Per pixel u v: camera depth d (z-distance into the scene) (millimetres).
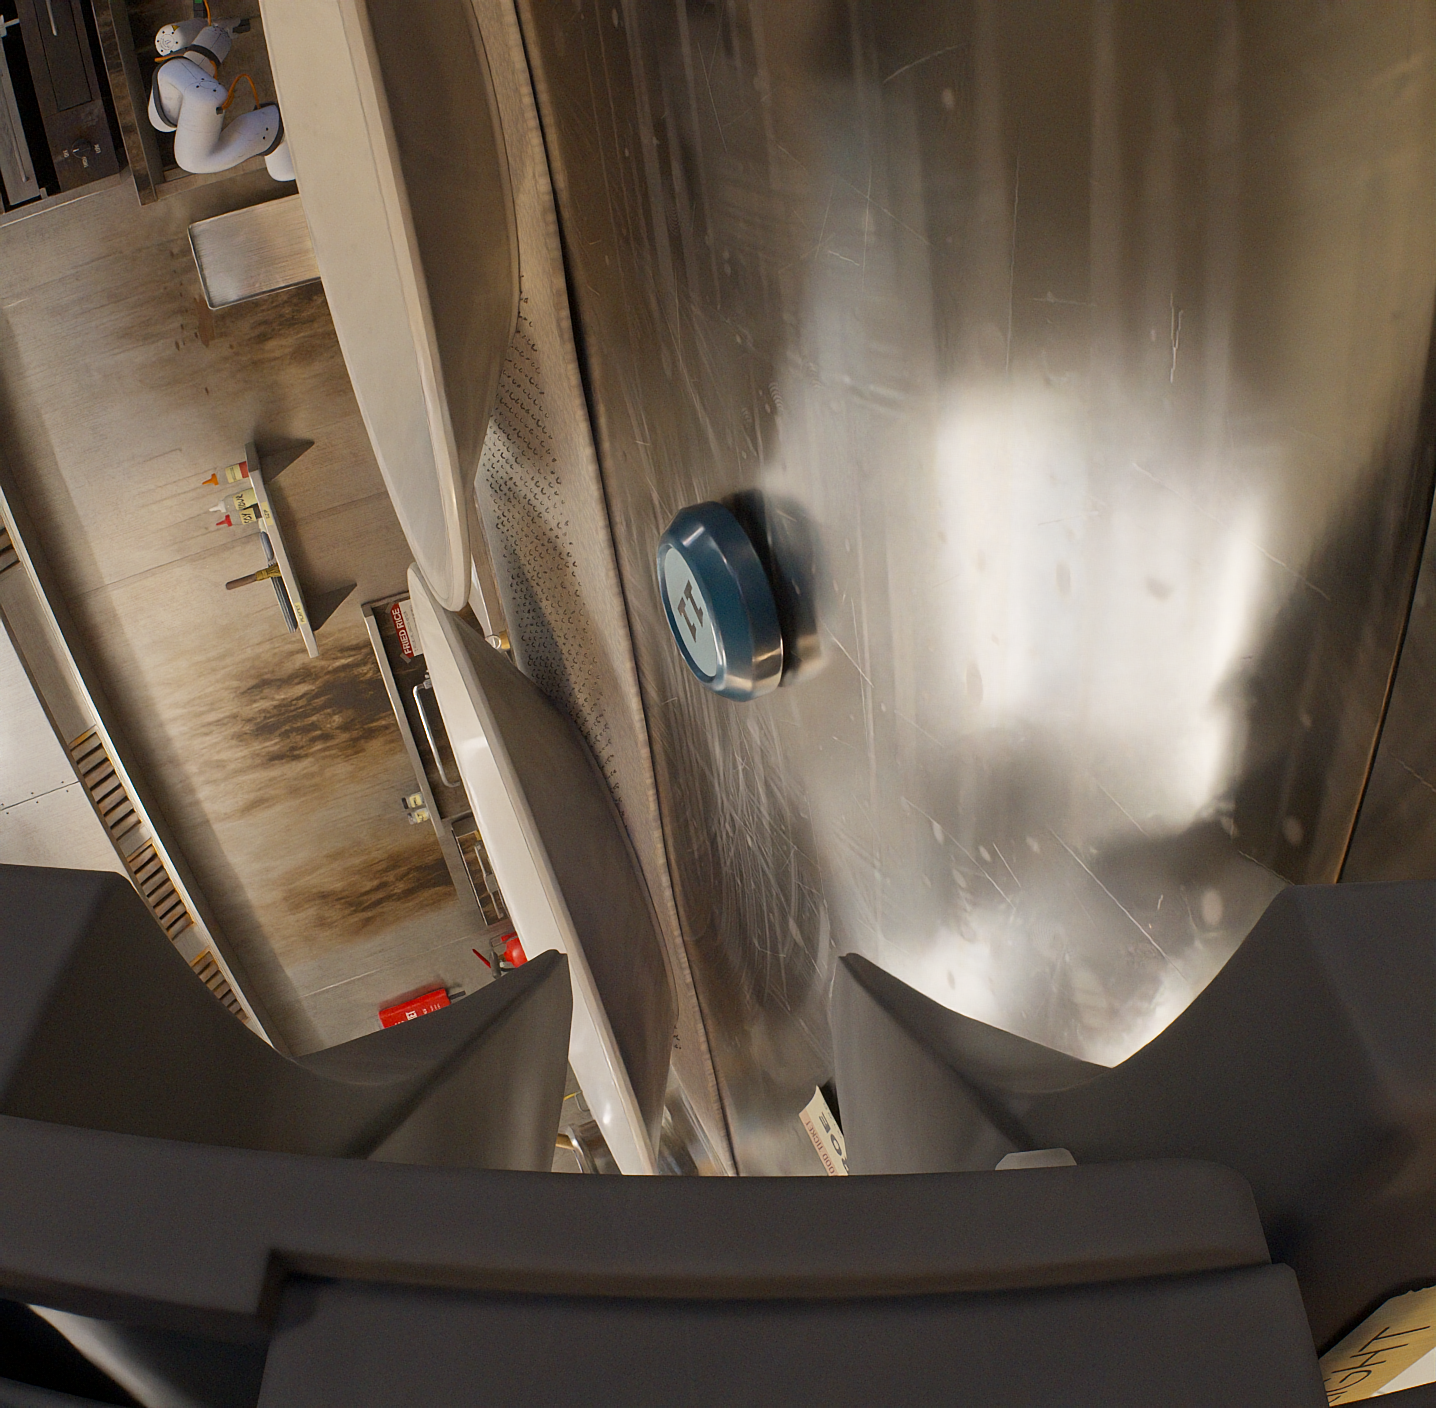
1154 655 108
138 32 2415
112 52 1988
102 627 3186
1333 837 91
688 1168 659
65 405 2831
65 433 2868
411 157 206
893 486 147
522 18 221
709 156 162
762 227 155
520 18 223
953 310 119
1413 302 66
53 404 2814
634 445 250
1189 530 97
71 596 3098
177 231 2739
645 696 322
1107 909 131
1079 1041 147
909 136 114
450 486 240
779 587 197
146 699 3358
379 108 182
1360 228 68
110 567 3112
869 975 130
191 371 2947
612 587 303
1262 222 76
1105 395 101
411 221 195
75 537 3022
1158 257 88
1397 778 82
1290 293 76
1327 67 64
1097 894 132
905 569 152
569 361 265
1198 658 101
